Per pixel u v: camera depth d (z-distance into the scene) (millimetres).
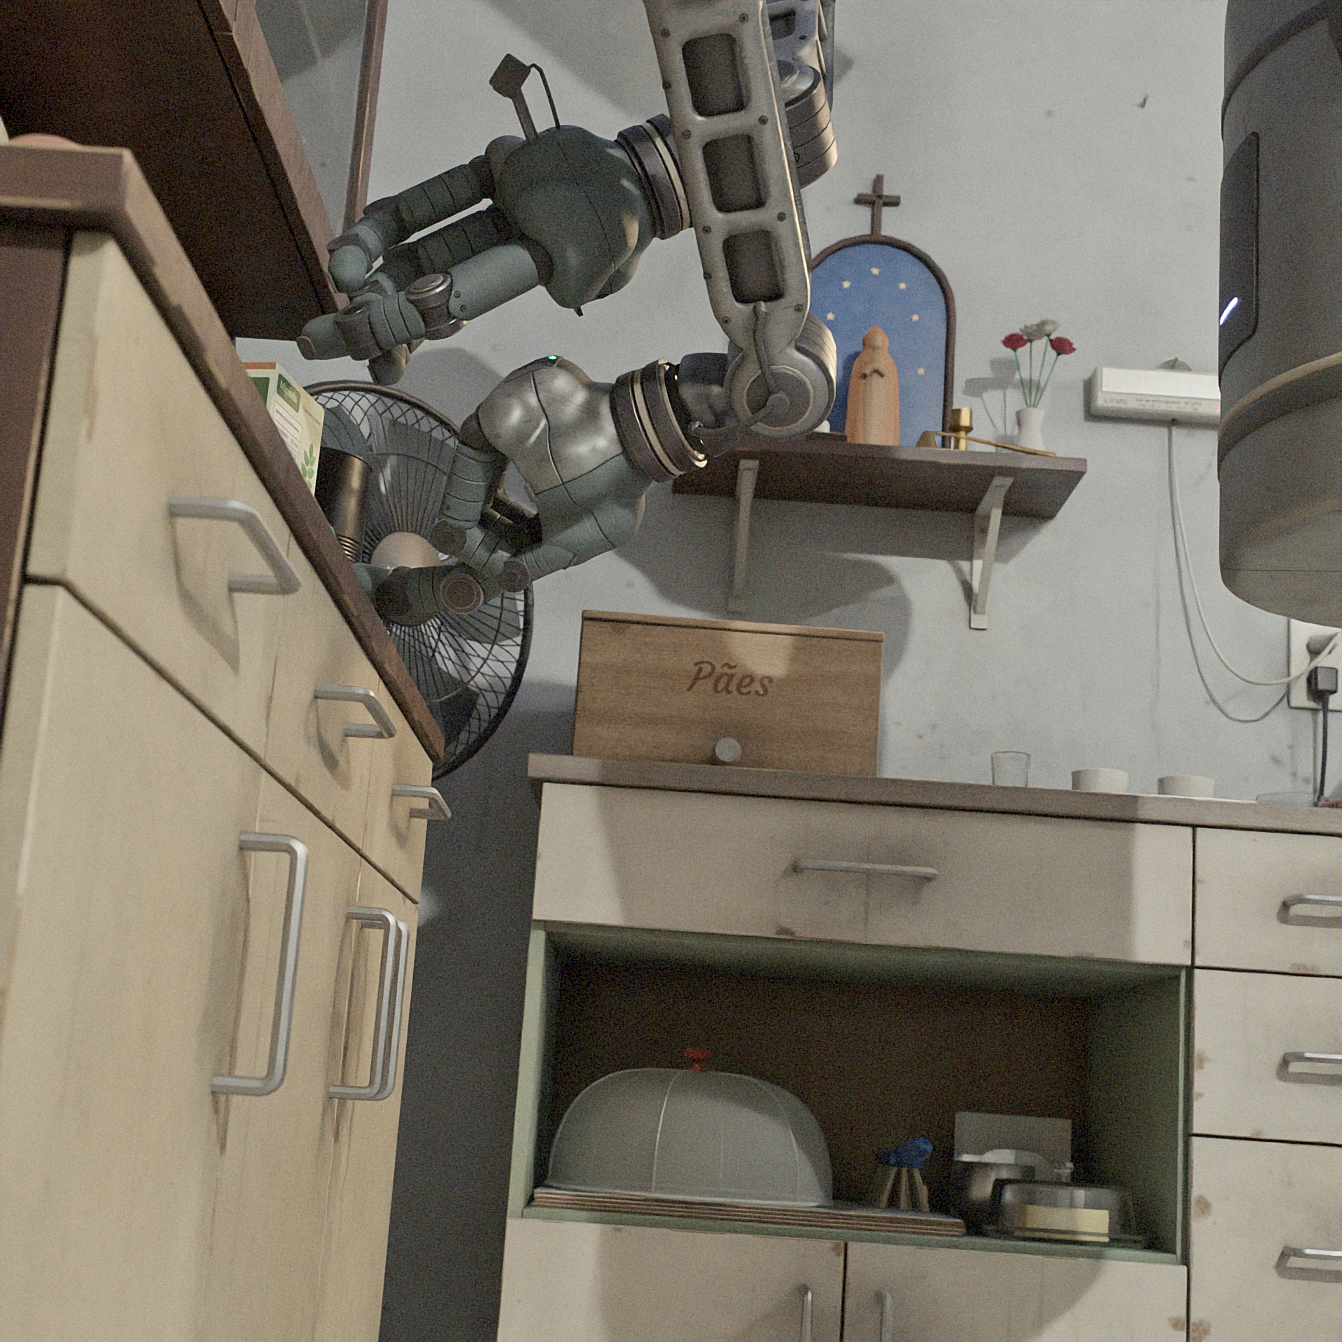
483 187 1445
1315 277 1197
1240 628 2455
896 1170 2080
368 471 1739
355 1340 1633
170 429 855
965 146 2589
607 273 1399
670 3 1233
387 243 1419
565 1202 1933
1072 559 2473
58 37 1430
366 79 1986
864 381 2439
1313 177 1212
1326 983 1921
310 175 1718
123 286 771
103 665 780
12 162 739
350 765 1403
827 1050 2326
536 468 1402
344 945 1432
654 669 2140
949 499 2433
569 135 1396
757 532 2479
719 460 2349
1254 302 1247
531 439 1408
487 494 1472
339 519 1698
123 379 780
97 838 788
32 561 724
